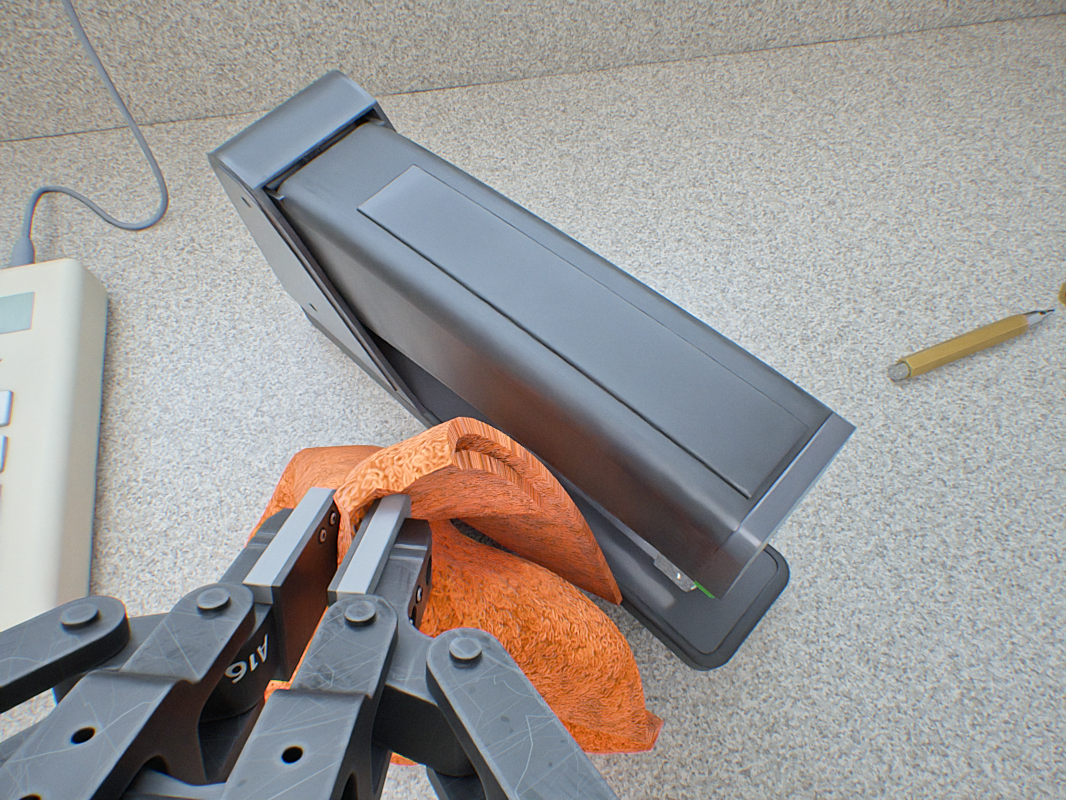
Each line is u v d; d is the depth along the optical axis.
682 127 0.457
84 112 0.456
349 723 0.085
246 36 0.424
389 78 0.464
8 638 0.101
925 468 0.352
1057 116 0.452
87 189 0.448
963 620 0.320
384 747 0.110
